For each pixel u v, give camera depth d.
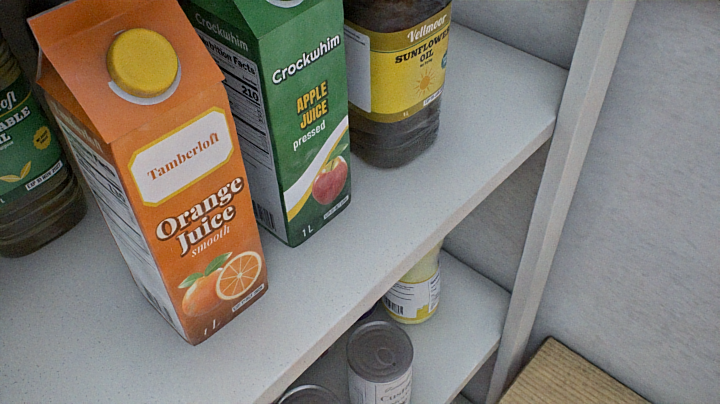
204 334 0.439
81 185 0.550
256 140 0.426
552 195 0.638
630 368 0.822
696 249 0.649
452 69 0.636
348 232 0.503
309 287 0.470
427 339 0.857
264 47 0.363
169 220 0.358
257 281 0.451
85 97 0.300
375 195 0.528
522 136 0.568
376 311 0.889
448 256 0.946
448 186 0.532
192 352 0.439
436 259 0.797
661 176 0.628
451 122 0.584
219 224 0.389
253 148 0.436
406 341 0.736
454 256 0.951
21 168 0.454
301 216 0.476
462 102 0.602
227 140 0.357
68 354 0.443
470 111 0.593
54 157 0.473
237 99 0.412
